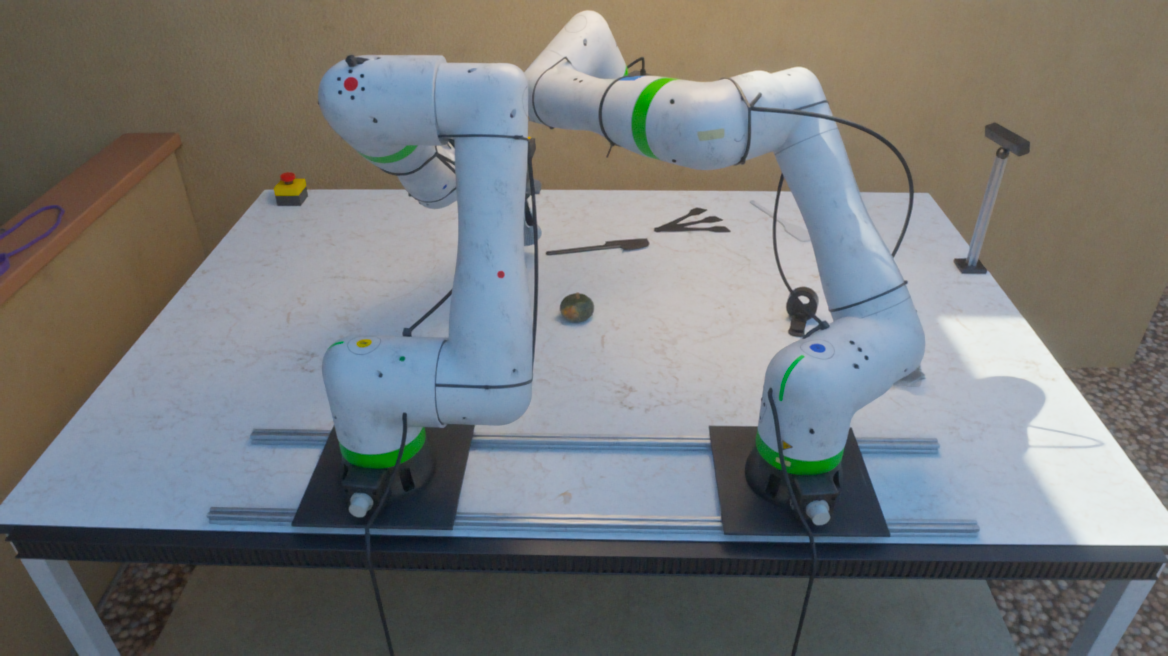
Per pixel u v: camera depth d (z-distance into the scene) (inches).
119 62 93.38
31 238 75.15
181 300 72.45
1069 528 49.36
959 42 91.10
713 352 65.11
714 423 57.93
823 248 50.08
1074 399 59.74
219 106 96.35
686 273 75.57
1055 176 100.12
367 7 89.79
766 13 89.69
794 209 86.69
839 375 45.40
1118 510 50.51
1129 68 92.34
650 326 68.29
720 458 53.41
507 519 49.46
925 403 59.54
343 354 46.46
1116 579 48.24
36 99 95.92
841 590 73.58
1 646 69.31
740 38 91.28
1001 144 68.93
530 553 48.45
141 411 59.52
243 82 94.69
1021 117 95.92
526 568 49.18
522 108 44.58
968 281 74.02
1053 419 57.88
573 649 68.85
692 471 53.92
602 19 58.61
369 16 90.35
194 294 73.29
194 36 91.68
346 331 68.06
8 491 70.52
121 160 90.87
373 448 48.20
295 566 49.74
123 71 93.99
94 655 58.87
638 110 47.98
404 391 45.83
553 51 57.87
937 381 61.71
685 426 57.69
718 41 91.51
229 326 68.86
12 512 51.15
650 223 84.16
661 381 62.03
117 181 85.94
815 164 48.90
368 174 101.19
